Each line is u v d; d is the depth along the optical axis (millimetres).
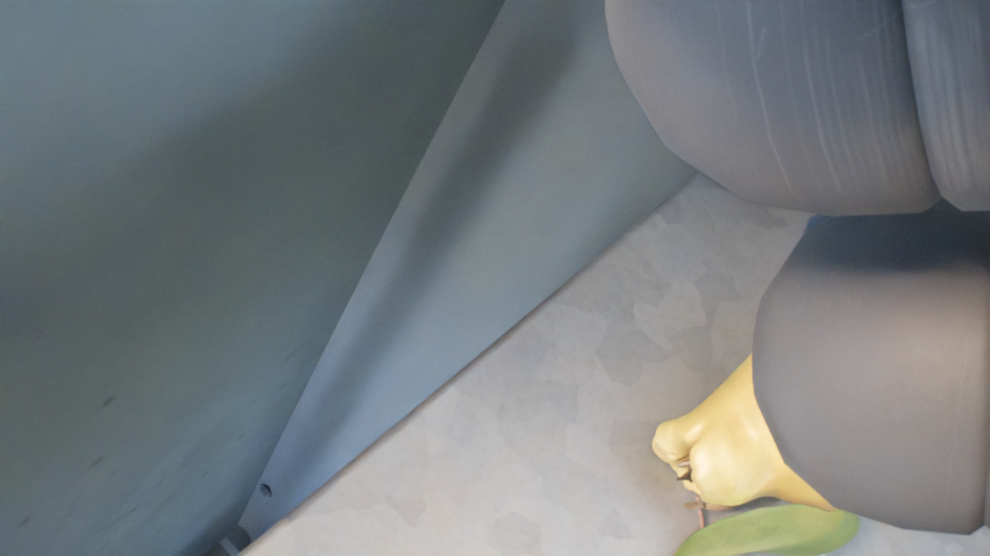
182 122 344
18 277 338
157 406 563
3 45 243
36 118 278
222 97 352
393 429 298
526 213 562
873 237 62
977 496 60
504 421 308
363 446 818
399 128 509
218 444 736
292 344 676
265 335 614
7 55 247
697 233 359
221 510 940
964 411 57
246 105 370
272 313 591
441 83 503
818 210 50
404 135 523
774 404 65
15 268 332
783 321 64
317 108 419
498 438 305
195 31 306
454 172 598
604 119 497
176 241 416
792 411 64
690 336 341
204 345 544
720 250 360
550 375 319
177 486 741
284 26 345
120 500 653
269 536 274
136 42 287
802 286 64
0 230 307
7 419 420
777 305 66
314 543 276
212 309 511
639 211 516
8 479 473
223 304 517
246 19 323
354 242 603
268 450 887
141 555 831
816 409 62
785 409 64
